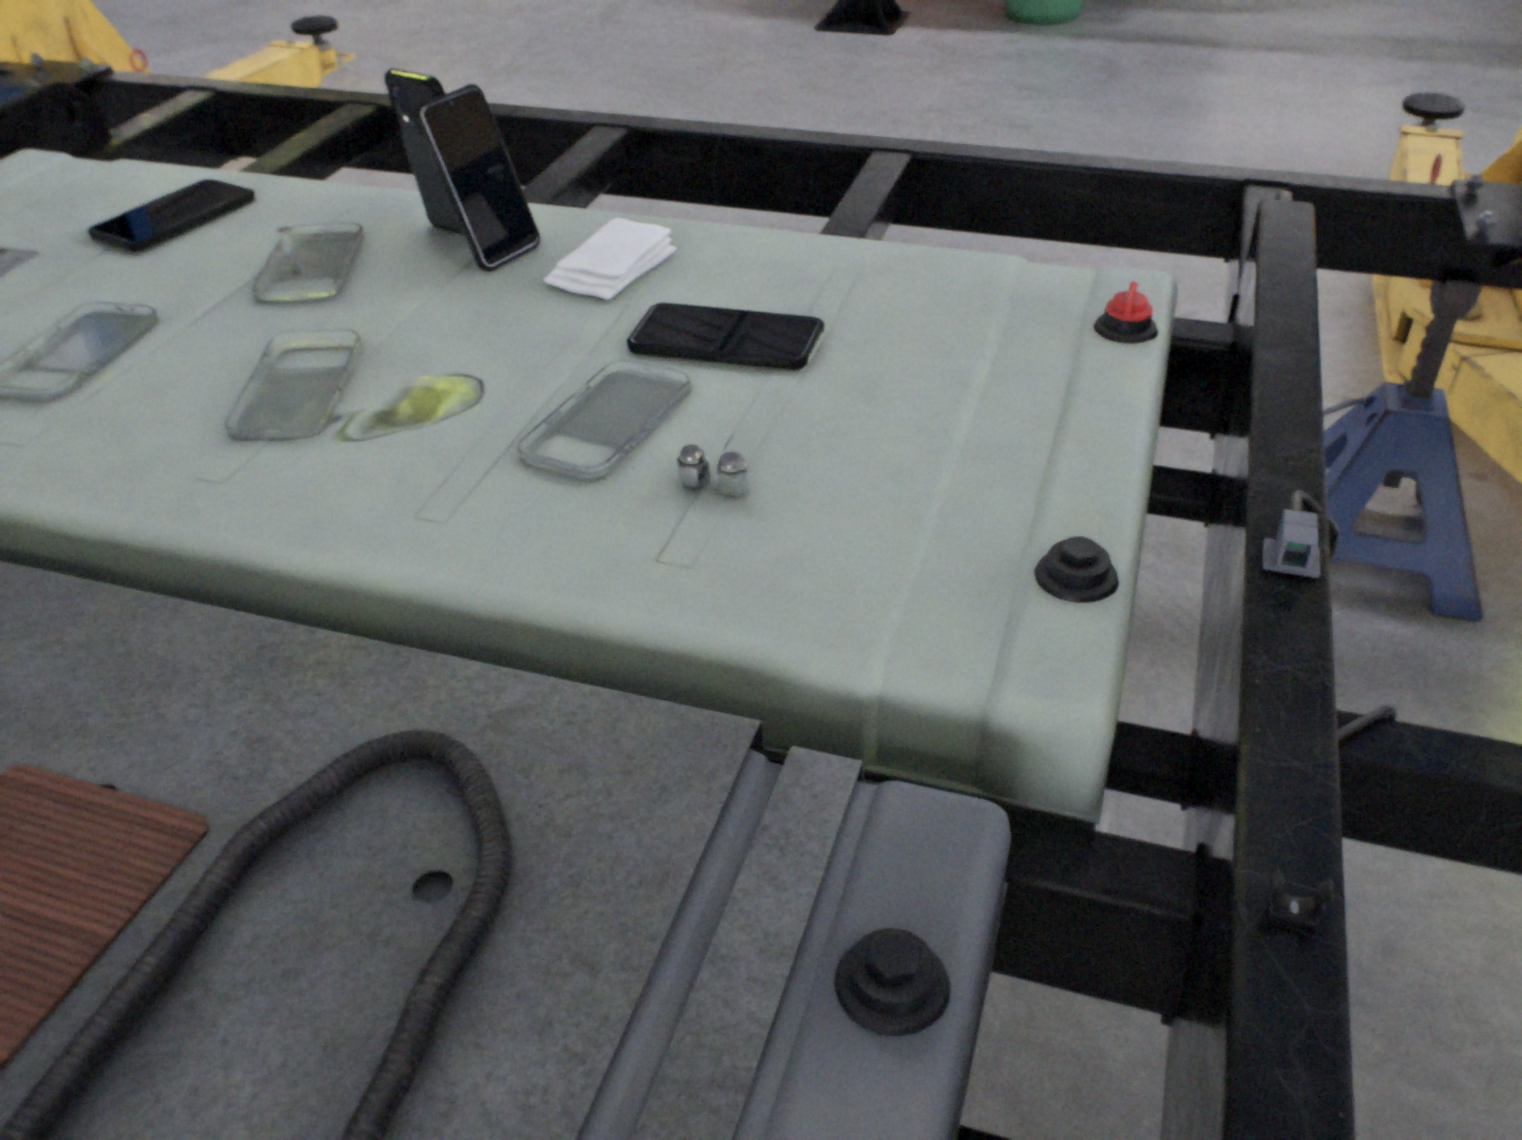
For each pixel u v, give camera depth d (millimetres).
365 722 708
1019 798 756
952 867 628
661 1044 562
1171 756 882
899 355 1028
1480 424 1832
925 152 1573
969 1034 575
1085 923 720
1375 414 1599
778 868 631
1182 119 3064
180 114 1767
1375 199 1443
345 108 1755
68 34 2715
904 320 1075
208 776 679
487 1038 554
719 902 620
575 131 1697
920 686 738
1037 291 1118
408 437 951
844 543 836
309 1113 530
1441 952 1233
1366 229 1466
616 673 798
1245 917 572
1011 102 3189
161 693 730
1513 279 1450
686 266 1167
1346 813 835
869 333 1058
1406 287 1993
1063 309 1091
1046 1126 1106
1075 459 905
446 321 1095
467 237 1147
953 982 579
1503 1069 1137
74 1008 571
